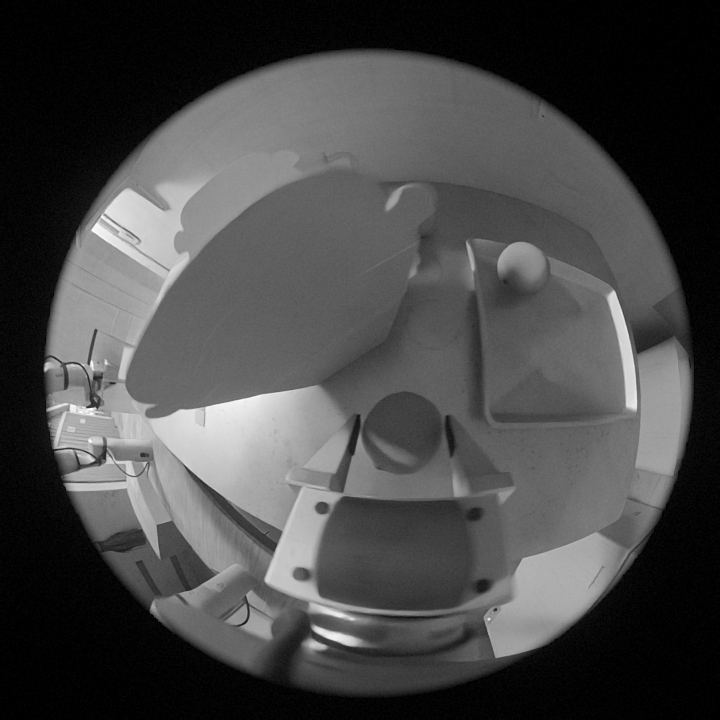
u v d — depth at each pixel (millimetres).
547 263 129
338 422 203
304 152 210
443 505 51
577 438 139
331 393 210
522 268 143
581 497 116
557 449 146
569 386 154
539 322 177
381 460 134
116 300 551
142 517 462
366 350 202
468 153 172
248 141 144
